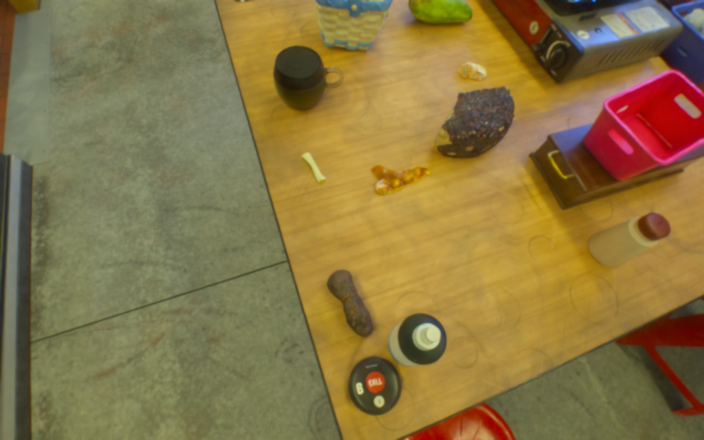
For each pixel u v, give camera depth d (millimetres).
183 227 1343
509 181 613
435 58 729
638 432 1134
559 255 561
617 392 1183
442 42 751
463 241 561
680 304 537
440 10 728
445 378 476
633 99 549
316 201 576
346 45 701
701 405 1059
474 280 535
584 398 1170
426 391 468
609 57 682
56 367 1116
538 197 603
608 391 1183
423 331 370
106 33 1751
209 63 1700
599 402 1167
